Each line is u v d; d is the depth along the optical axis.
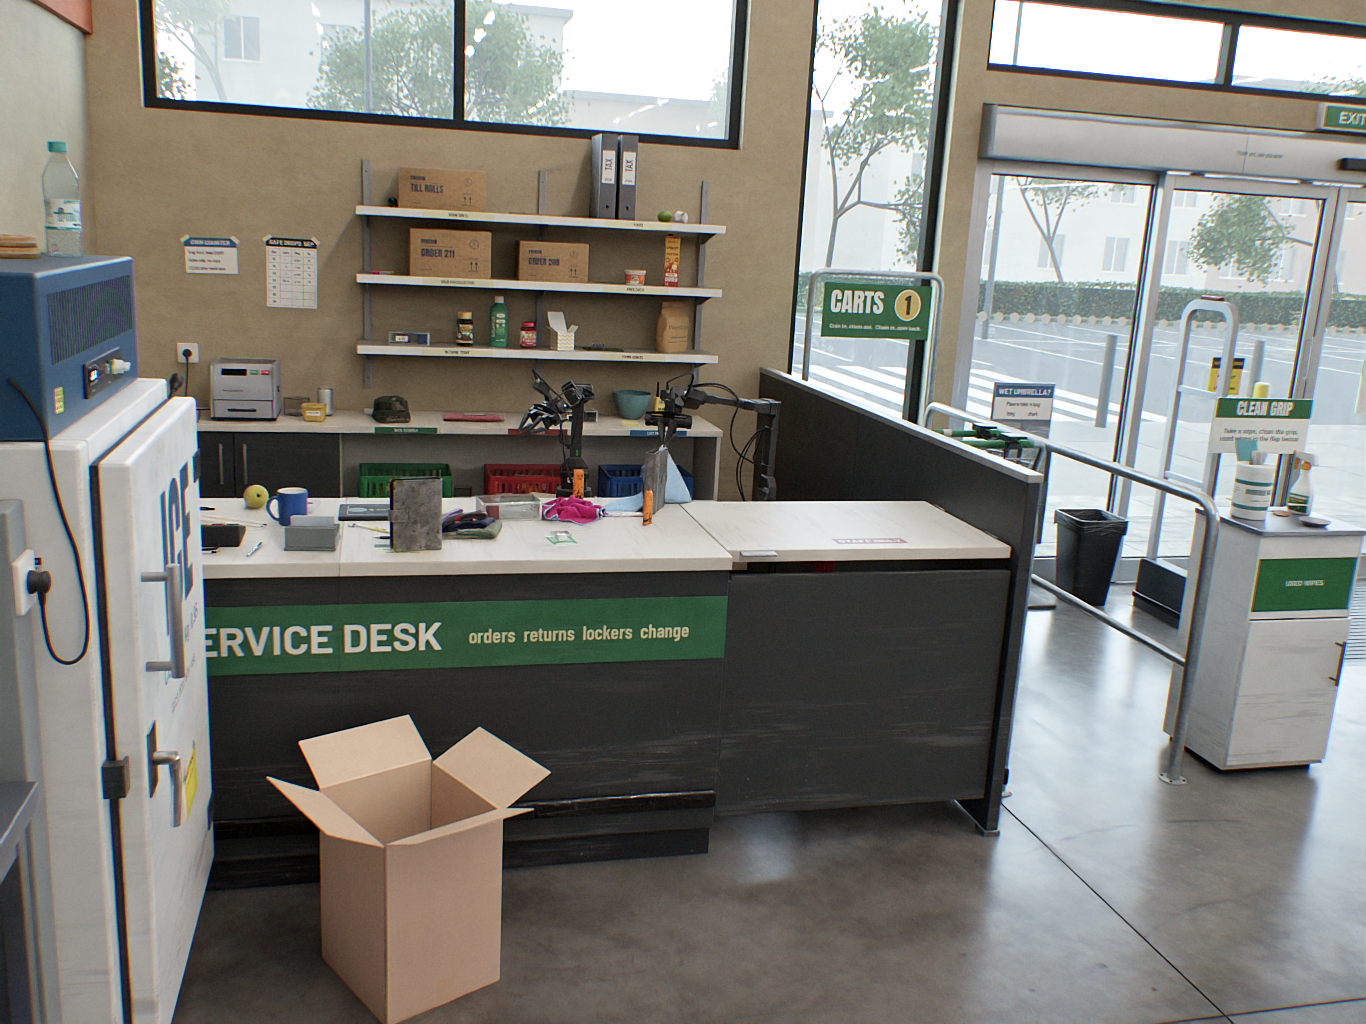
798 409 5.382
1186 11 6.081
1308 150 6.184
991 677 3.632
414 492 3.127
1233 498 4.236
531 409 3.932
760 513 3.808
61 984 2.070
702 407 5.899
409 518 3.137
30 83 4.128
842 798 3.608
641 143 5.530
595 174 5.355
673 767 3.423
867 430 4.621
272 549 3.112
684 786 3.446
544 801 3.334
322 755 2.915
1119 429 6.544
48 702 1.953
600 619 3.260
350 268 5.359
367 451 5.555
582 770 3.358
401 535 3.139
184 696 2.466
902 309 5.894
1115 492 6.616
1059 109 5.971
